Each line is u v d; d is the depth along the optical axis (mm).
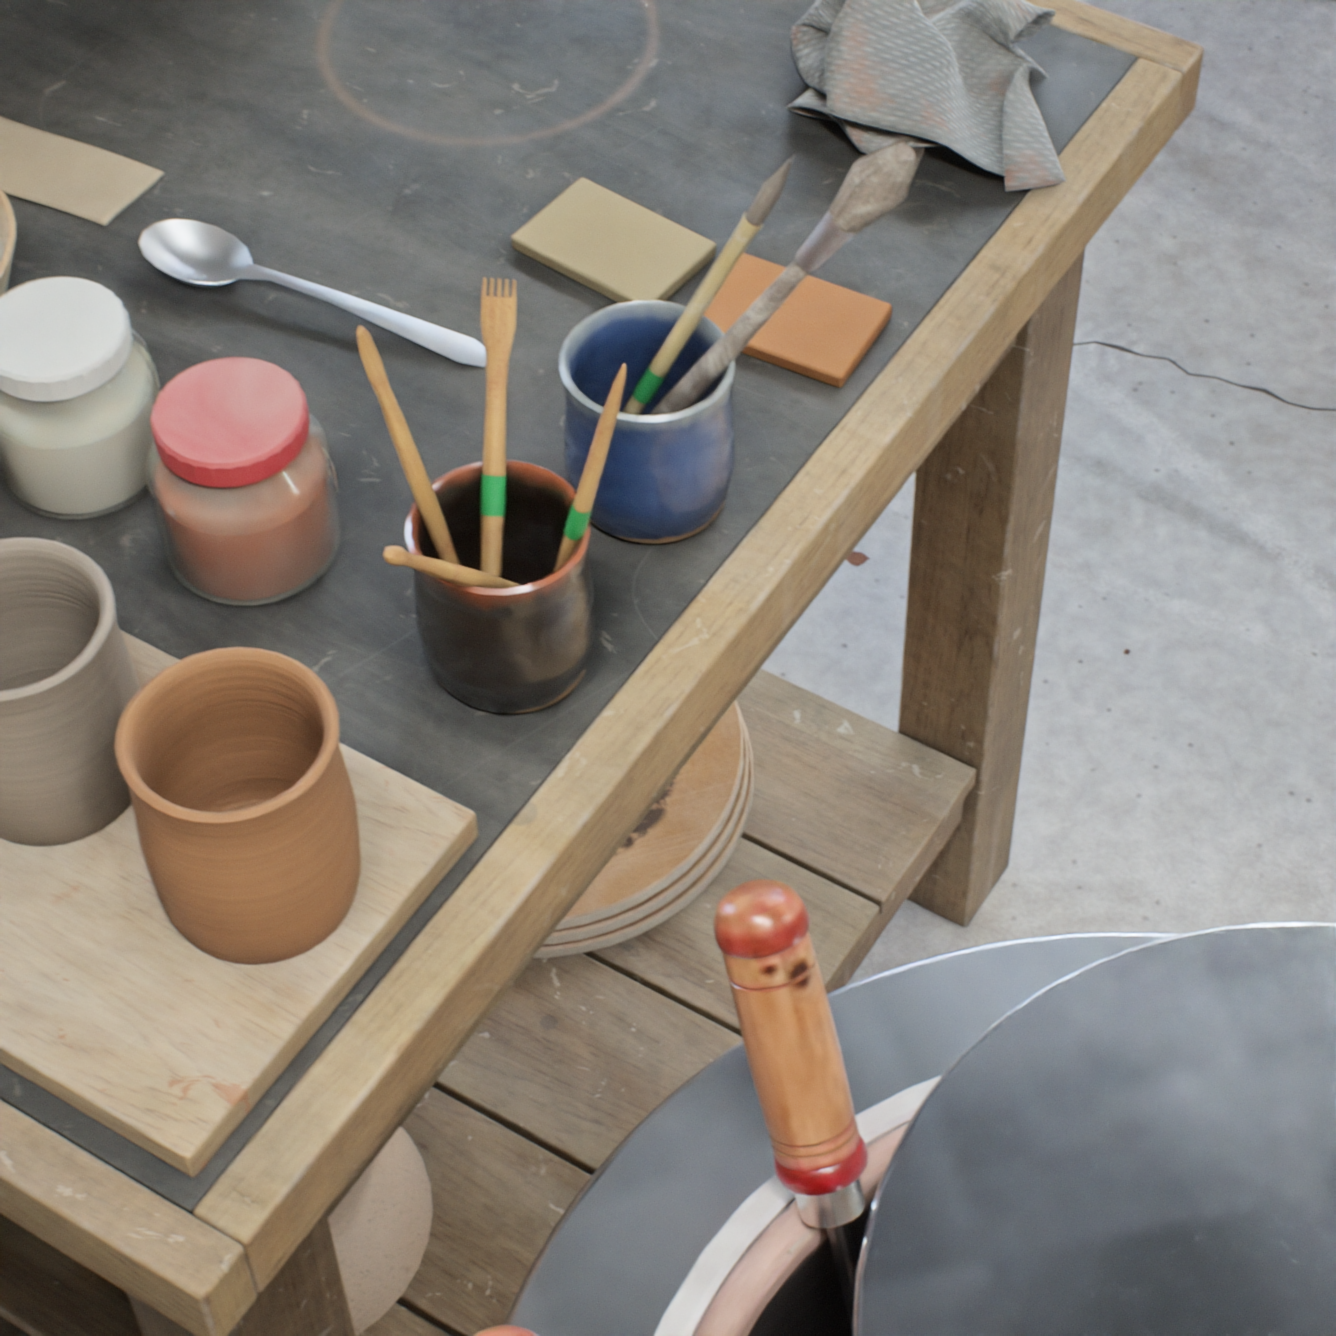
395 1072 1160
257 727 1169
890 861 1910
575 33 1582
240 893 1116
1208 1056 1200
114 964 1165
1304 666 2270
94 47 1583
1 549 1174
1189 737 2226
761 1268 1149
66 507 1343
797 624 2308
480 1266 1721
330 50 1577
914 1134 1174
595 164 1510
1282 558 2345
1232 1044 1204
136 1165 1124
